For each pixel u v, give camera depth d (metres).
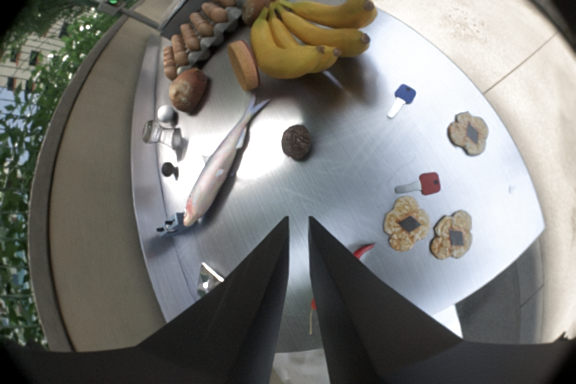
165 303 0.267
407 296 0.156
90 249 0.215
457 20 0.596
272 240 0.052
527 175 0.089
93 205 0.256
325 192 0.210
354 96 0.197
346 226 0.196
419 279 0.153
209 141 0.313
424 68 0.154
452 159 0.144
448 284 0.135
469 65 0.633
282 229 0.058
